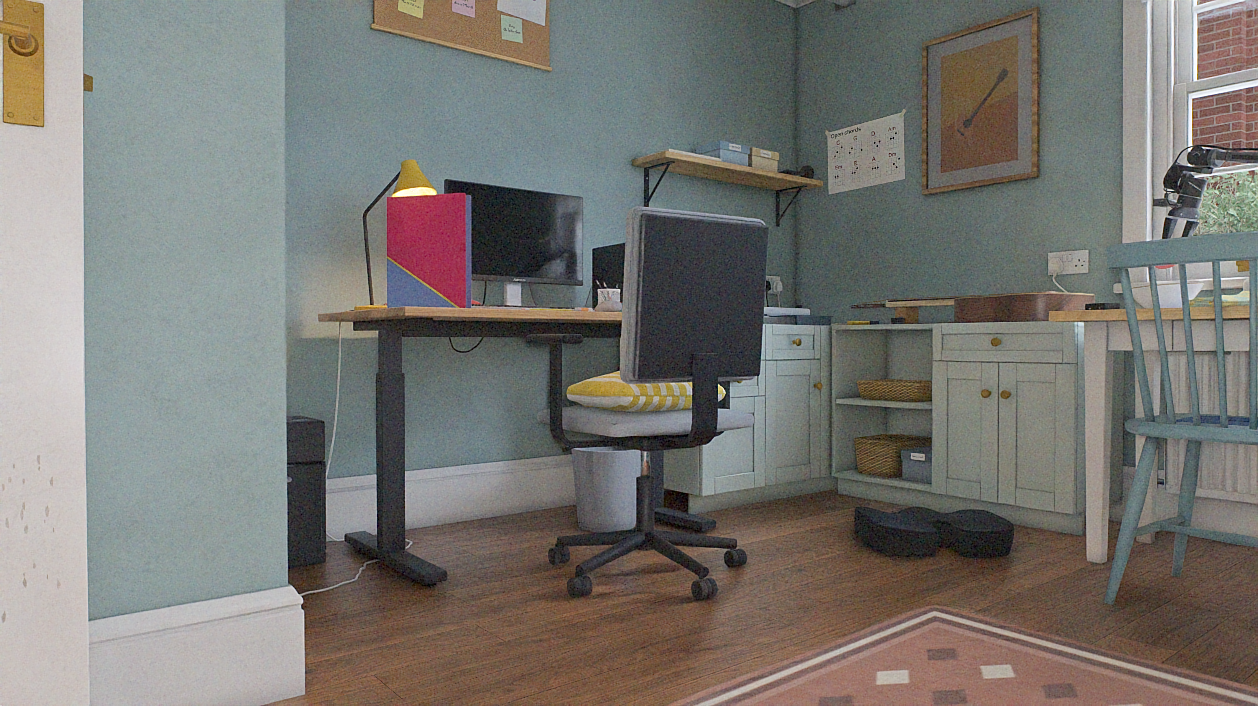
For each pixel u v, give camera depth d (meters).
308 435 2.372
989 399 2.904
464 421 2.992
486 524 2.917
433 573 2.160
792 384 3.338
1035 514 2.844
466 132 2.984
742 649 1.727
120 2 1.329
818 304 4.024
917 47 3.584
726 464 3.105
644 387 2.106
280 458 1.494
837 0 3.829
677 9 3.618
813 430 3.414
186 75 1.391
